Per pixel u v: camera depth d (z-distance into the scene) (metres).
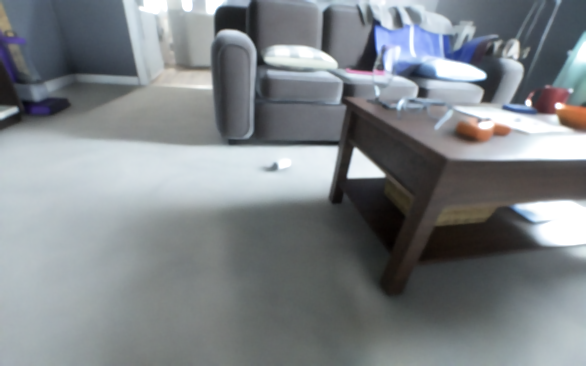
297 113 1.563
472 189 0.623
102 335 0.602
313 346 0.622
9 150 1.338
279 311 0.692
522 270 0.905
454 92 1.707
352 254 0.901
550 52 2.076
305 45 1.842
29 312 0.633
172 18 4.317
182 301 0.693
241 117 1.478
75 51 2.660
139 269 0.770
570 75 1.875
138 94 2.569
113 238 0.869
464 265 0.902
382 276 0.787
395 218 0.908
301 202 1.154
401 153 0.711
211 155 1.496
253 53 1.360
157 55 3.417
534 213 0.988
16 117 1.658
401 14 1.900
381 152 0.804
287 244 0.916
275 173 1.372
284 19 1.754
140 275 0.752
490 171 0.603
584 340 0.696
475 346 0.656
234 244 0.893
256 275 0.788
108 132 1.660
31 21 2.190
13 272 0.725
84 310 0.649
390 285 0.748
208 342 0.609
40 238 0.841
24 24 2.112
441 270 0.872
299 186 1.275
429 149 0.564
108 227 0.912
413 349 0.636
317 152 1.672
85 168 1.248
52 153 1.350
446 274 0.858
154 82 3.139
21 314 0.627
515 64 1.722
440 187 0.573
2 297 0.660
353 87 1.553
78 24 2.556
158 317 0.650
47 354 0.559
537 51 1.969
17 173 1.159
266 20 1.733
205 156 1.477
